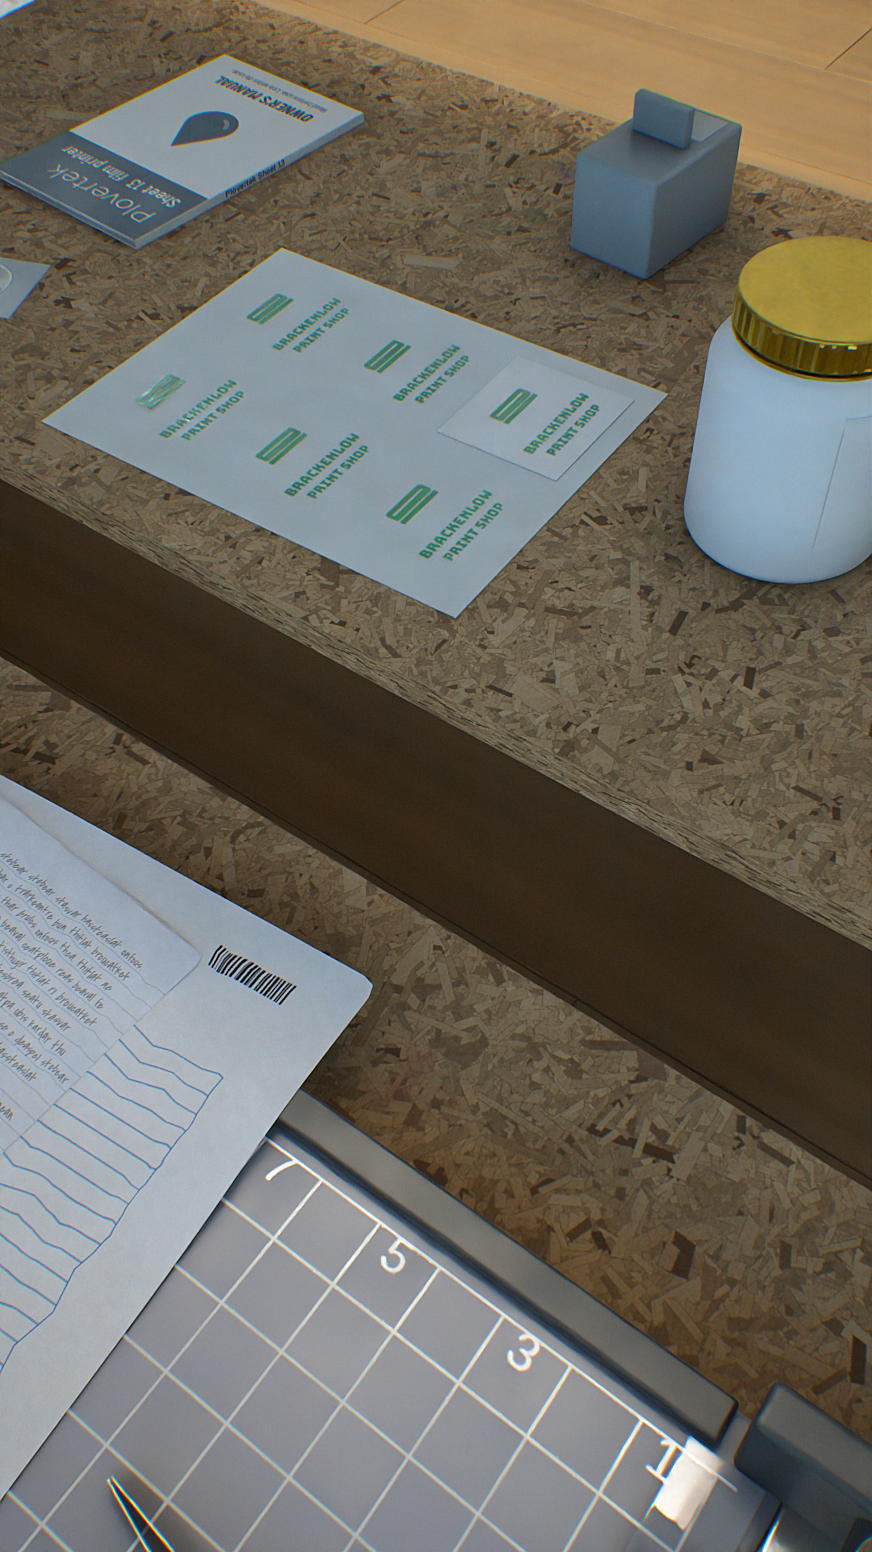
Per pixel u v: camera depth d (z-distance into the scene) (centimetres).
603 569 69.7
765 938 79.4
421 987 54.4
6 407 78.8
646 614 67.6
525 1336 44.0
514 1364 43.5
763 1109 72.7
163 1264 45.5
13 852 55.3
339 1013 50.7
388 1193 46.3
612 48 150.8
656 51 150.1
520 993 54.2
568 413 77.6
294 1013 50.6
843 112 140.9
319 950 55.6
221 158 95.1
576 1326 43.6
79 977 51.7
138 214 90.6
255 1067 49.2
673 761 61.7
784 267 62.7
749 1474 41.1
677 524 71.8
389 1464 41.8
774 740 62.3
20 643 95.4
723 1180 49.3
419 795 86.4
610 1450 42.0
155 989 51.2
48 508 104.4
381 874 82.6
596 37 152.5
